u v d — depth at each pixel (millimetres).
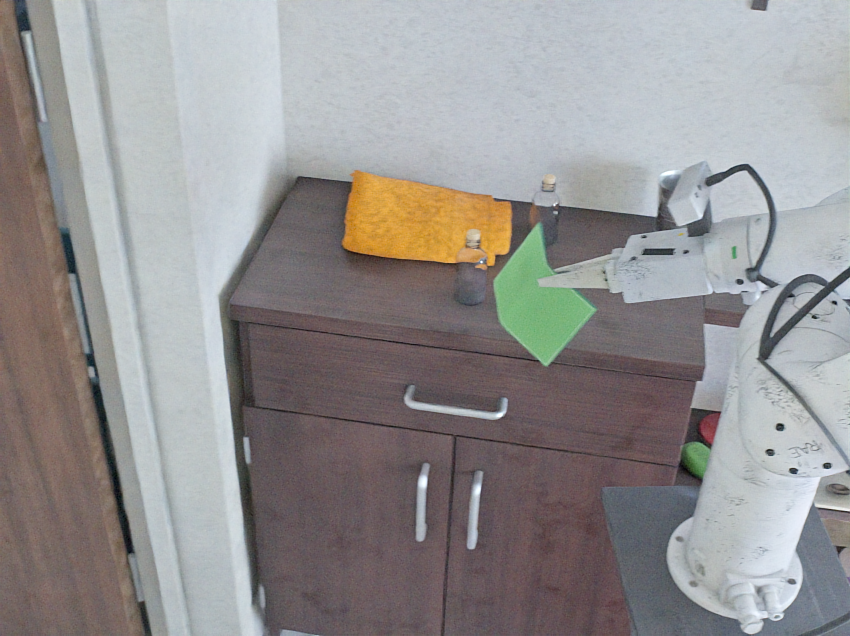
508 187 1581
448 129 1543
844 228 976
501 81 1484
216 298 1316
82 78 1101
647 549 1042
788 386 761
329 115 1564
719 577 977
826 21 1354
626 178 1537
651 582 1010
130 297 1274
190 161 1166
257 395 1454
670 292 1067
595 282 1118
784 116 1439
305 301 1374
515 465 1444
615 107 1476
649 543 1049
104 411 1592
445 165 1578
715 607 978
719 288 1052
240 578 1593
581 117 1494
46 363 1321
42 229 1195
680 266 1049
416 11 1446
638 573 1018
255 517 1604
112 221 1204
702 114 1459
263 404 1462
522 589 1592
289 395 1443
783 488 895
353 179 1479
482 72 1481
